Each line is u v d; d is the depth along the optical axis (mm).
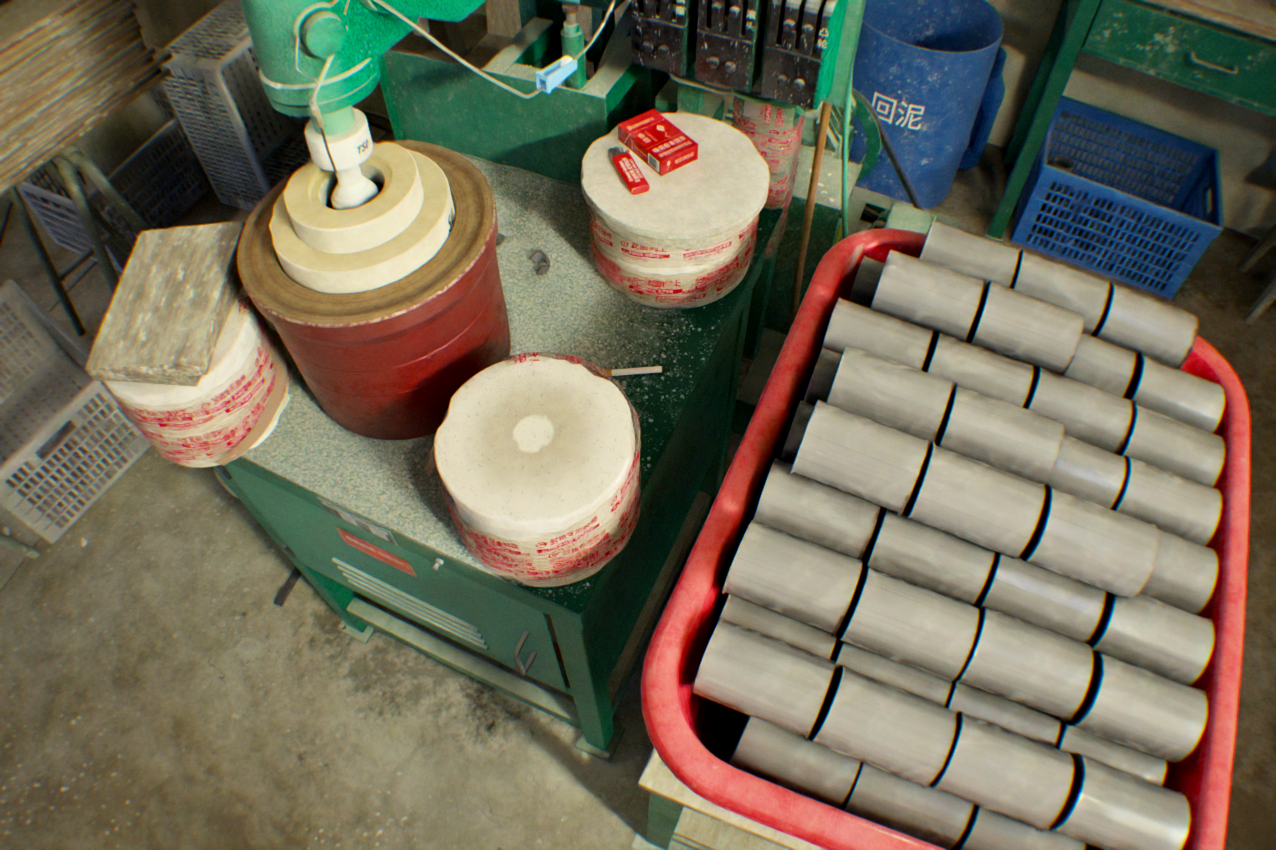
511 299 1042
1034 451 649
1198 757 588
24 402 1911
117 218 2064
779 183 1085
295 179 772
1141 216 2200
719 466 1500
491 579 853
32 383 1945
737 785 590
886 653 639
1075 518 608
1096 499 693
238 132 1970
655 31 904
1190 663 598
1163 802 549
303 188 764
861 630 635
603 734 1340
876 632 631
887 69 1855
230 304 856
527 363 810
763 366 1446
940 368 766
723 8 846
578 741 1459
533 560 785
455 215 817
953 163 2089
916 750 587
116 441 1738
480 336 869
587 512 728
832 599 641
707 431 1243
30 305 1803
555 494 730
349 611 1477
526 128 1106
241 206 2268
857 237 898
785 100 907
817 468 666
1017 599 639
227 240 859
